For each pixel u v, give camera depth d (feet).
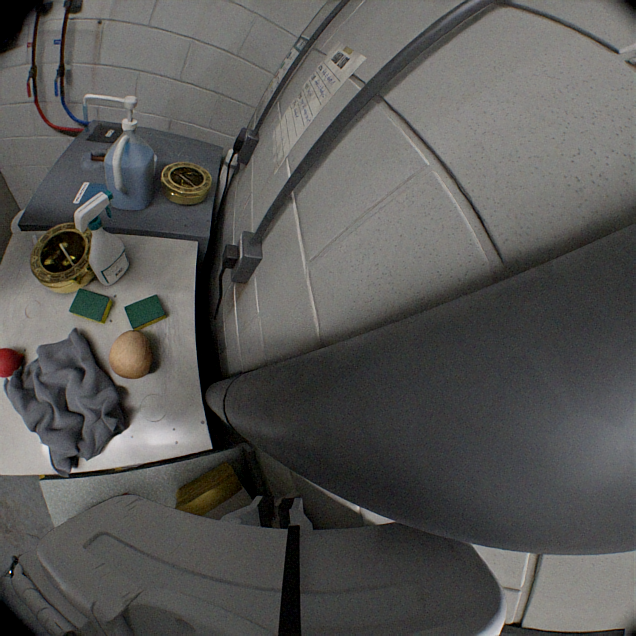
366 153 0.606
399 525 0.219
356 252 0.666
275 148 1.276
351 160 0.665
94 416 0.807
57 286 0.758
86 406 0.773
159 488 1.120
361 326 0.657
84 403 0.761
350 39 0.594
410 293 0.520
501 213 0.326
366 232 0.629
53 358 0.671
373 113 0.559
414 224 0.497
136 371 1.044
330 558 0.164
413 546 0.169
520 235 0.302
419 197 0.476
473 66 0.256
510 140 0.268
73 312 0.872
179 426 1.316
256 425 0.421
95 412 0.830
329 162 0.769
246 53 1.293
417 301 0.505
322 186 0.808
